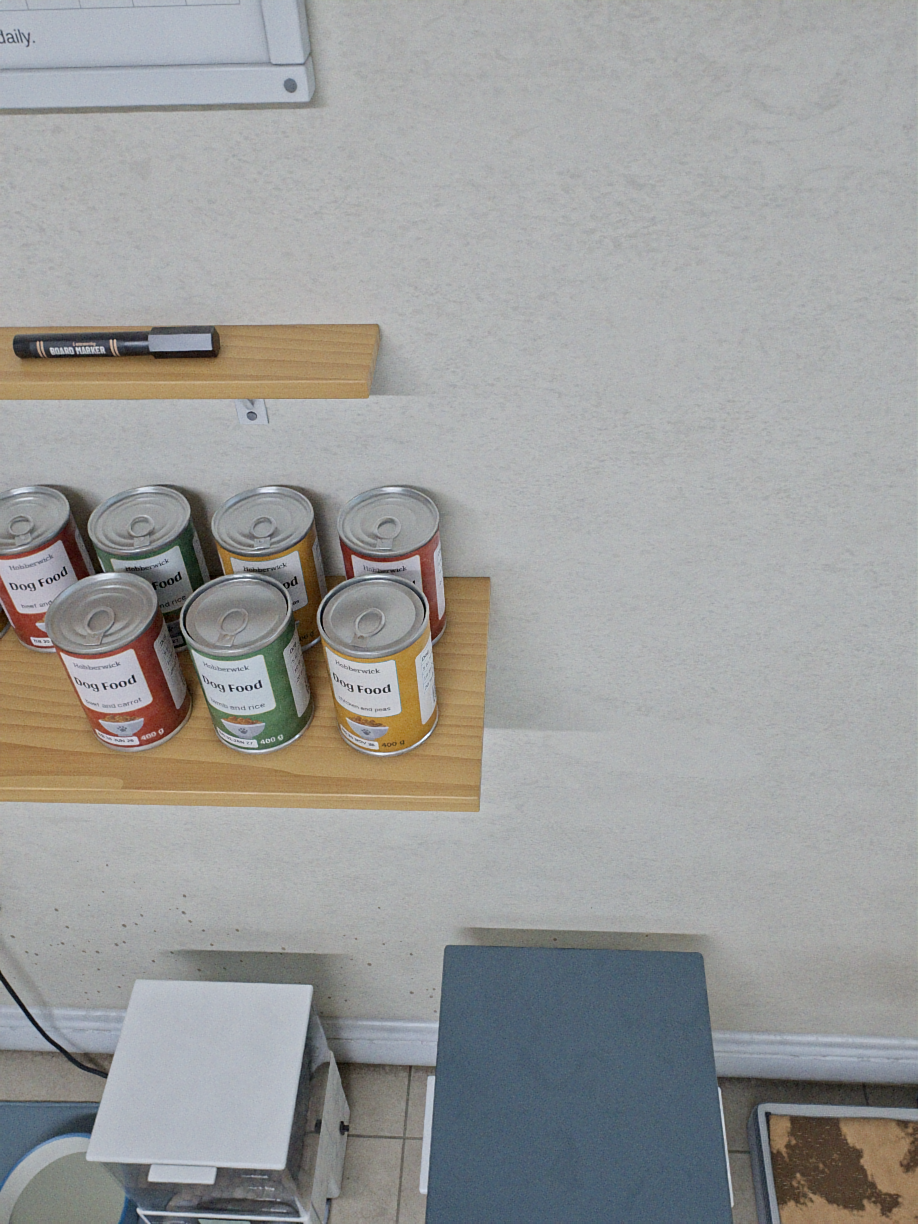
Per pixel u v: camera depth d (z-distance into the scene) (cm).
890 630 89.5
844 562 84.3
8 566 76.6
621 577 86.7
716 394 73.8
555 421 76.1
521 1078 111.5
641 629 91.0
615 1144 106.5
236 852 120.5
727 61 58.5
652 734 101.2
